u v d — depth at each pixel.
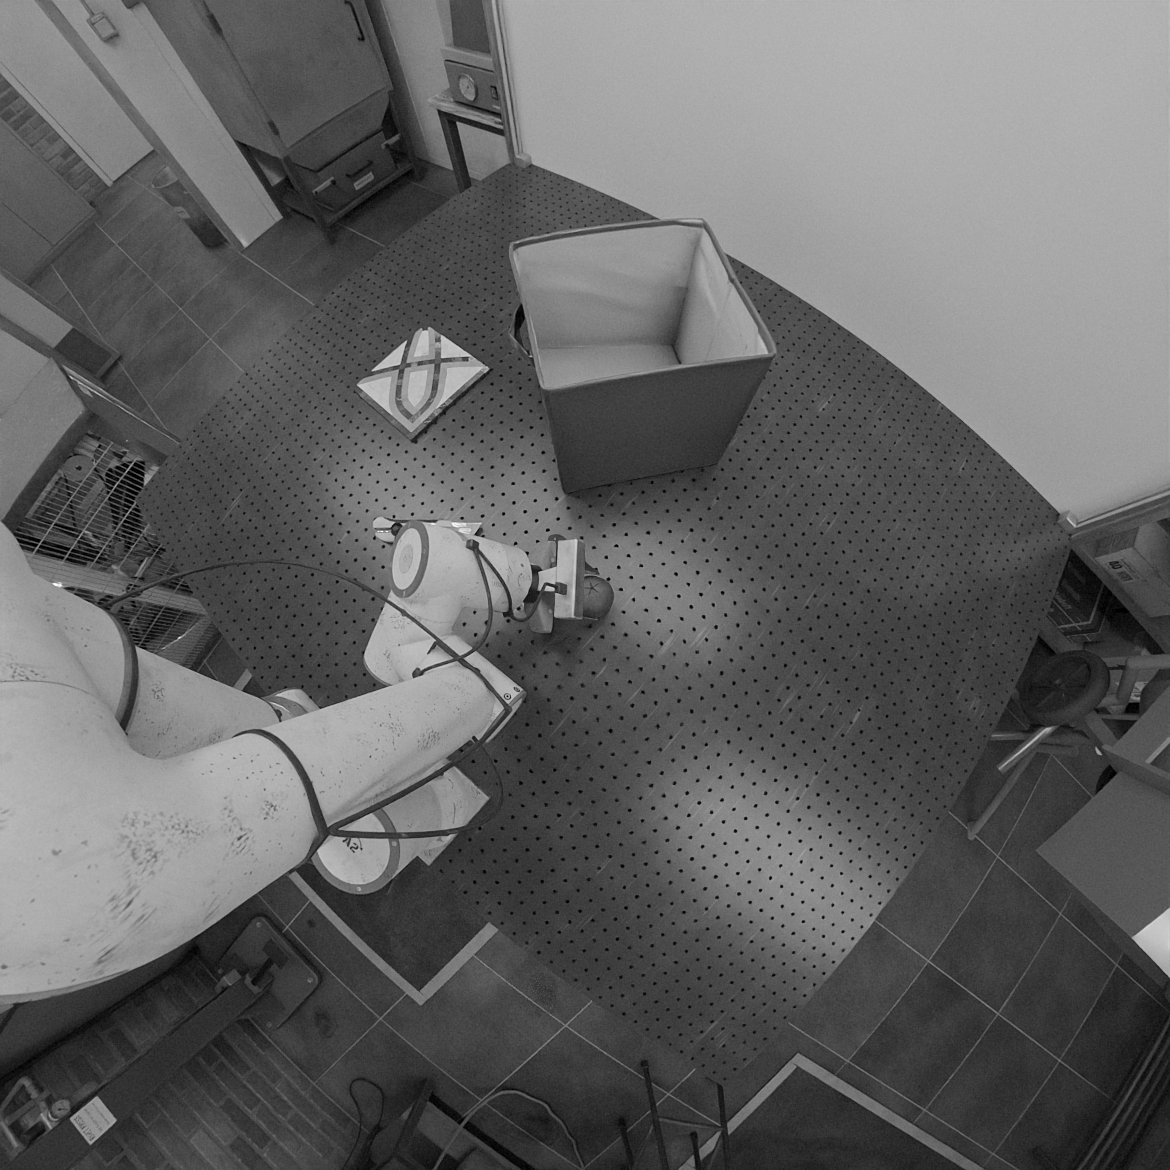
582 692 0.666
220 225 1.794
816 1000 1.227
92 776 0.107
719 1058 0.540
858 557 0.698
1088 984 1.155
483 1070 1.198
